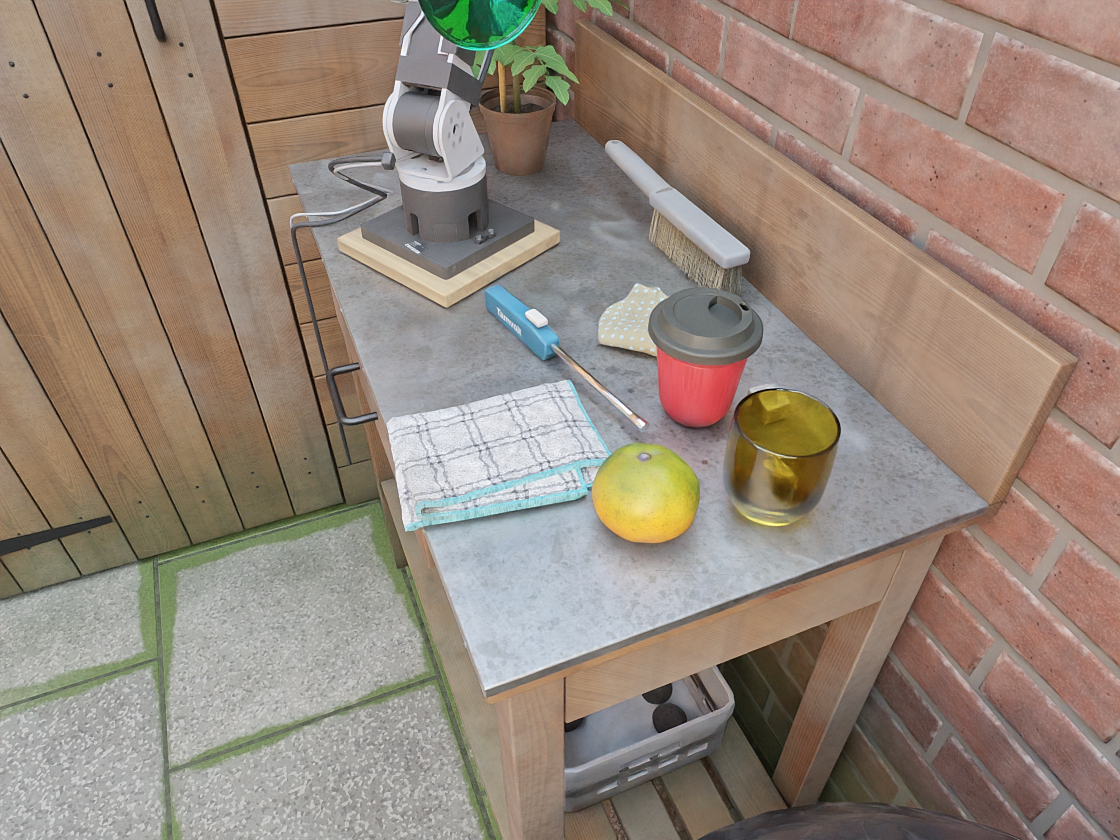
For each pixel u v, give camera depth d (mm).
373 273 903
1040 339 575
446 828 1252
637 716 1117
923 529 629
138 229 1218
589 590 585
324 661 1467
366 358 788
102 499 1489
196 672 1451
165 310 1312
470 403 716
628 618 567
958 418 655
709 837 511
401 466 667
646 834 1006
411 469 646
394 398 743
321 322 1434
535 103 1088
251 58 1133
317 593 1578
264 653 1480
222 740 1357
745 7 824
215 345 1384
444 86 791
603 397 744
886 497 652
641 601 578
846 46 706
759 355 792
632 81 1024
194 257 1276
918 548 695
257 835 1244
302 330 1430
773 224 822
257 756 1336
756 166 823
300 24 1129
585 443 679
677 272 905
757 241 856
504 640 554
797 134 804
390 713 1392
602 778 988
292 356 1455
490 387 755
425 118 798
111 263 1233
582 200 1032
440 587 1283
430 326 827
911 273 662
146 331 1321
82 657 1473
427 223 874
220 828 1252
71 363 1306
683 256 917
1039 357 569
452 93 803
